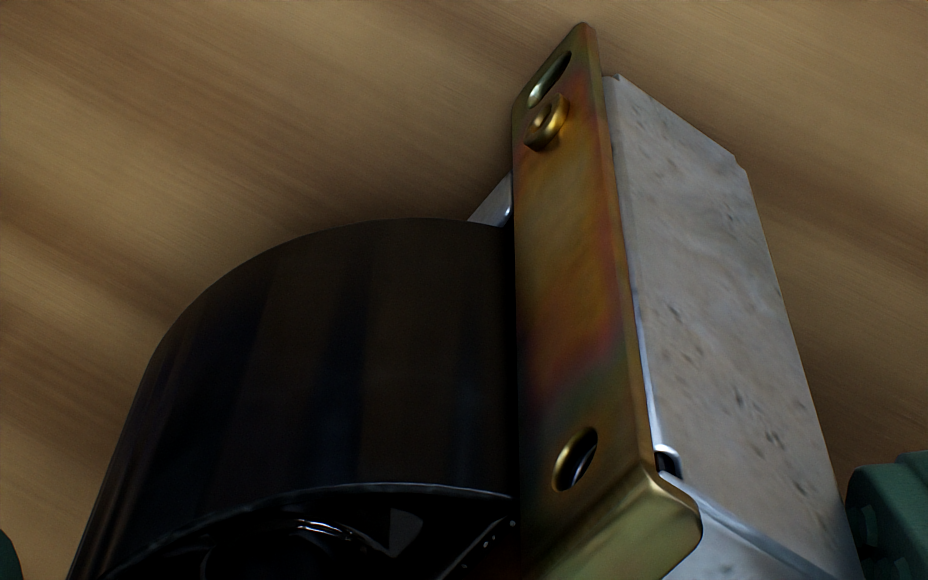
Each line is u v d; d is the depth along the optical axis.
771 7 0.151
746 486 0.103
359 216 0.173
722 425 0.108
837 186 0.155
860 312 0.158
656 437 0.101
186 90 0.175
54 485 0.200
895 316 0.157
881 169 0.153
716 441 0.105
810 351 0.161
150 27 0.174
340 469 0.113
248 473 0.115
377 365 0.124
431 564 0.116
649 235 0.125
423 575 0.117
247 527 0.114
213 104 0.174
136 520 0.119
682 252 0.126
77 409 0.194
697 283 0.124
